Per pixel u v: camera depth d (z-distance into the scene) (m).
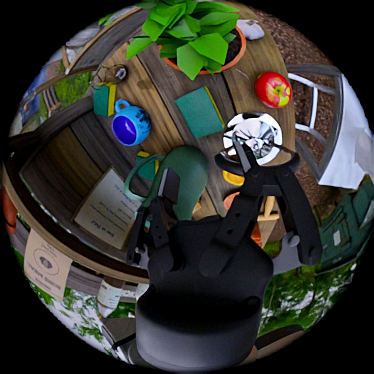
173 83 0.192
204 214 0.568
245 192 0.063
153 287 0.056
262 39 0.056
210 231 0.062
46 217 0.105
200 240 0.062
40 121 0.876
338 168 0.174
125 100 0.236
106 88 0.181
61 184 0.189
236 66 0.133
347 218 0.345
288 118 0.170
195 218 0.628
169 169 0.125
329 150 0.183
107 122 0.301
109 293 0.159
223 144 0.279
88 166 0.275
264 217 0.418
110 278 0.189
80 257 0.116
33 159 0.092
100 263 0.151
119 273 0.178
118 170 0.382
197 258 0.056
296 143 0.425
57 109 0.921
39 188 0.117
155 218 0.083
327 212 1.234
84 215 0.246
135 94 0.221
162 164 0.267
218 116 0.203
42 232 0.061
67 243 0.109
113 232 0.328
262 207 0.415
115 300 0.158
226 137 0.260
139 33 0.077
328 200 1.057
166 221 0.082
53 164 0.164
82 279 0.169
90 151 0.279
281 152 0.237
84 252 0.143
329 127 0.469
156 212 0.094
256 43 0.071
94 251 0.210
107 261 0.201
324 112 0.413
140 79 0.188
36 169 0.106
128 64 0.152
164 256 0.057
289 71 0.239
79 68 0.159
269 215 0.409
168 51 0.059
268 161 0.270
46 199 0.138
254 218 0.062
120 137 0.278
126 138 0.297
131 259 0.077
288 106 0.151
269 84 0.109
